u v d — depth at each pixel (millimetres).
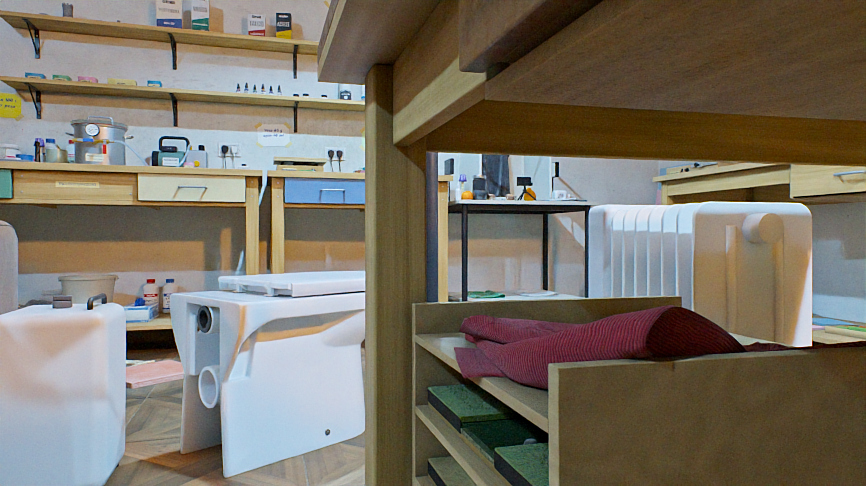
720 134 790
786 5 231
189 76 3256
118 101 3167
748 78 336
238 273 3330
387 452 653
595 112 741
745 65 310
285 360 1521
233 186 2750
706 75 328
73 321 1281
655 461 346
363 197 2910
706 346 377
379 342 650
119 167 2617
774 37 268
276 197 2819
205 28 3153
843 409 381
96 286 2794
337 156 3453
